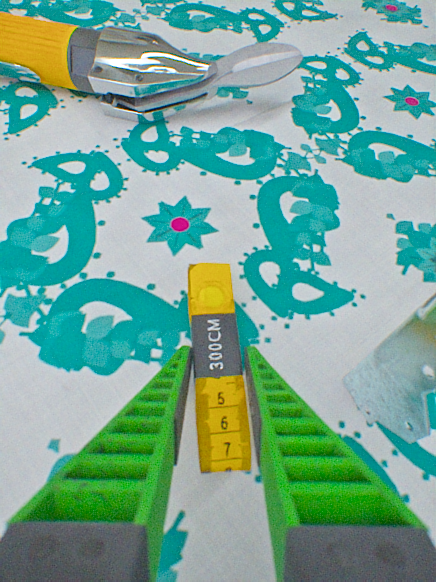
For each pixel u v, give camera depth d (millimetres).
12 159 255
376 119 301
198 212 241
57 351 189
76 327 196
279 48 269
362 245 235
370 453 174
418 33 377
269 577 148
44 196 240
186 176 257
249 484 164
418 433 148
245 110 297
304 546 69
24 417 173
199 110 294
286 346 198
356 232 240
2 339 191
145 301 207
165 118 287
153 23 356
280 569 79
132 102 274
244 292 213
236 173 261
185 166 262
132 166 259
